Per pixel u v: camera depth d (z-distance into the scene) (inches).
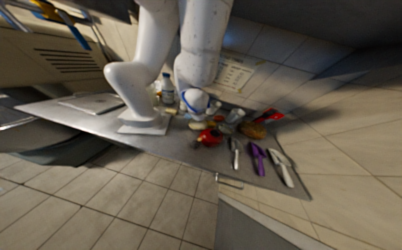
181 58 6.21
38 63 14.88
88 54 19.38
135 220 24.77
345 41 11.21
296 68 15.71
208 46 5.00
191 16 4.08
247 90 21.41
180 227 25.56
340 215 10.16
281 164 14.00
